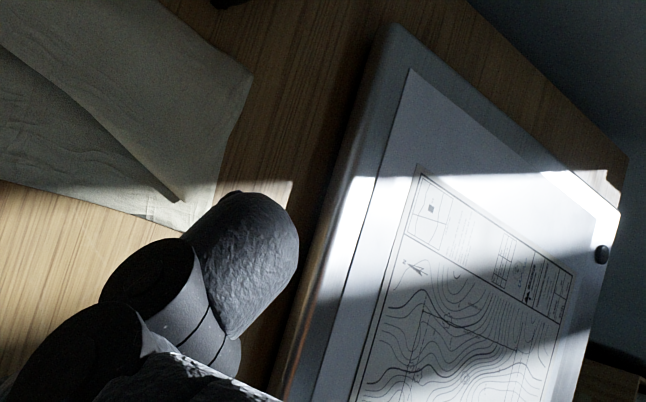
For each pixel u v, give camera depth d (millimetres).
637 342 1100
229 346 77
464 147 262
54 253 197
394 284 246
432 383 262
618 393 1237
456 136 259
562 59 330
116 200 206
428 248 255
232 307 74
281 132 239
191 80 203
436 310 260
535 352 299
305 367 228
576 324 320
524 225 288
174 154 199
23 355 195
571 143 340
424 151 250
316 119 247
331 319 232
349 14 252
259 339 241
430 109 250
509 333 287
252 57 229
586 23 292
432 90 249
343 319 234
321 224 239
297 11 238
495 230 277
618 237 579
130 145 195
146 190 211
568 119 337
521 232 287
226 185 228
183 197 211
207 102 204
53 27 176
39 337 197
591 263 322
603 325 1078
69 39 179
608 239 329
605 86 338
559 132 334
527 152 287
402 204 246
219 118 206
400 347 250
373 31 259
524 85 315
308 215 249
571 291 312
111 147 203
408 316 251
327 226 234
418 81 245
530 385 299
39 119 190
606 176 361
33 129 190
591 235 318
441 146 255
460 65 289
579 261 315
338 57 251
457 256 265
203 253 77
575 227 310
